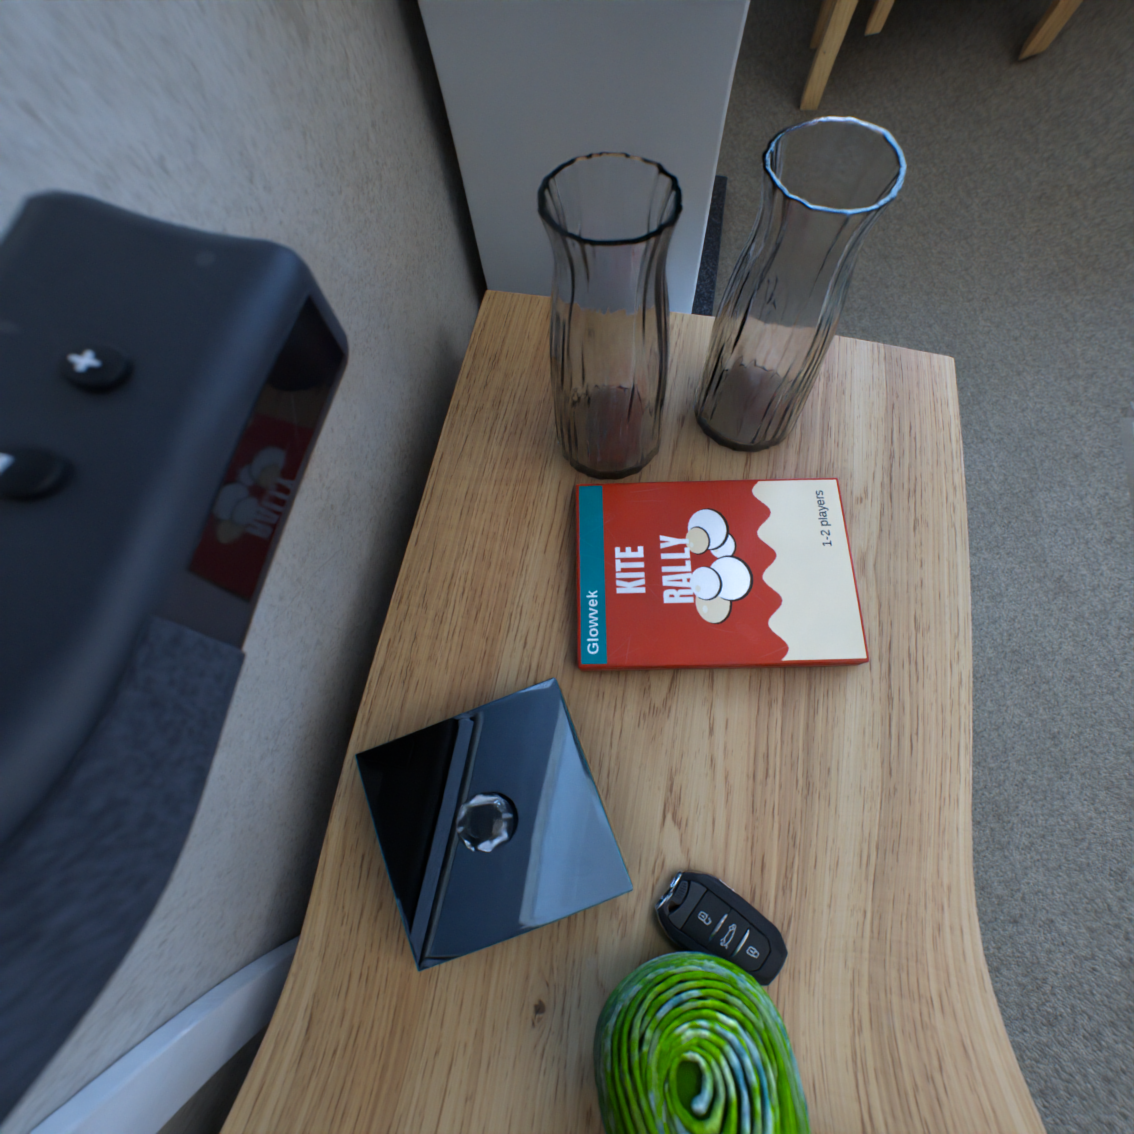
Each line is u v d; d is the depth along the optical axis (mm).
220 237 179
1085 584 919
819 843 353
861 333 1093
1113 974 757
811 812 359
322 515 397
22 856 129
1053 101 1261
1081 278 1125
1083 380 1050
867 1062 316
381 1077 318
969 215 1194
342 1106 316
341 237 355
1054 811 809
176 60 248
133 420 154
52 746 131
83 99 220
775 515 411
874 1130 310
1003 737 843
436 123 452
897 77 1326
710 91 380
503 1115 311
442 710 385
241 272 172
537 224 510
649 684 388
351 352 398
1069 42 1296
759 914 332
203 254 174
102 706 137
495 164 457
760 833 356
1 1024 141
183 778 162
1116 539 944
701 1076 248
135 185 228
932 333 1093
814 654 378
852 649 378
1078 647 885
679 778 368
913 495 429
